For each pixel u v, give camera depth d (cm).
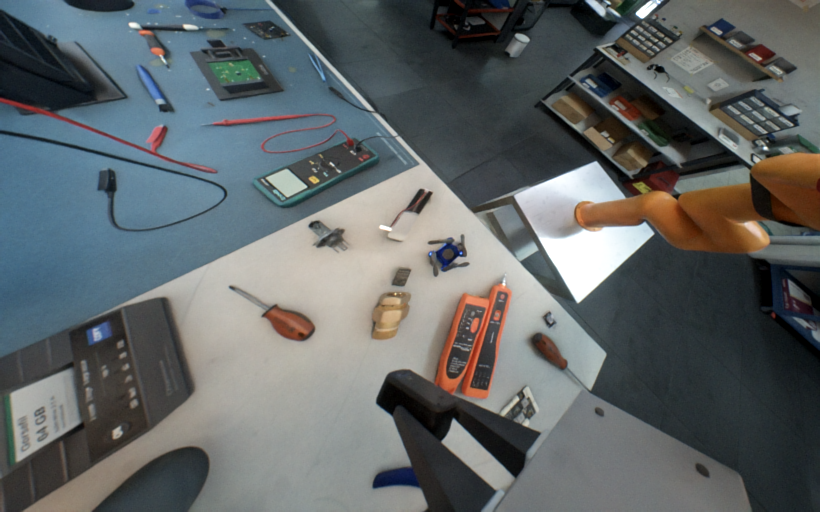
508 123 190.3
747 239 43.2
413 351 35.4
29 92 32.9
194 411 26.2
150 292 29.8
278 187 38.3
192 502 22.5
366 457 28.5
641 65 157.5
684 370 126.1
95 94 38.8
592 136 188.9
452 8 232.4
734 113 153.1
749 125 149.8
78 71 38.0
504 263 47.8
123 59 44.2
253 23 59.3
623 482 11.1
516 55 252.5
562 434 13.2
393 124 150.1
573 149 201.0
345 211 43.0
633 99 190.0
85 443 20.3
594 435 13.5
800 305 166.3
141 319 25.8
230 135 43.2
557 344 42.8
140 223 32.9
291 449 27.0
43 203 30.8
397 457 29.3
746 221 44.3
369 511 26.5
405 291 39.3
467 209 51.7
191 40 51.2
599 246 73.0
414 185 50.5
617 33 456.1
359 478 27.5
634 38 158.0
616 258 72.7
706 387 125.1
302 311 33.7
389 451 29.4
